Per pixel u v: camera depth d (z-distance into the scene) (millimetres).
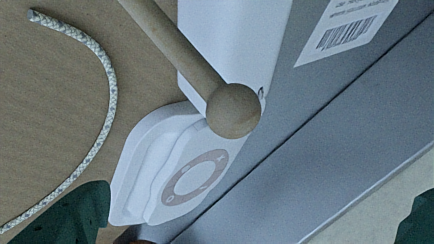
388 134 384
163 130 284
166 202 339
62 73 220
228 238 448
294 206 418
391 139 383
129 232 409
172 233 465
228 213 449
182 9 214
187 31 220
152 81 259
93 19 205
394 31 368
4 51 195
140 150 289
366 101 394
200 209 453
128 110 268
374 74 392
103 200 117
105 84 241
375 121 389
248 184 441
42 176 275
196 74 113
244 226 441
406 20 364
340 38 332
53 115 239
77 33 202
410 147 376
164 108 281
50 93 226
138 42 230
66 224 103
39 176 274
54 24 192
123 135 285
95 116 257
